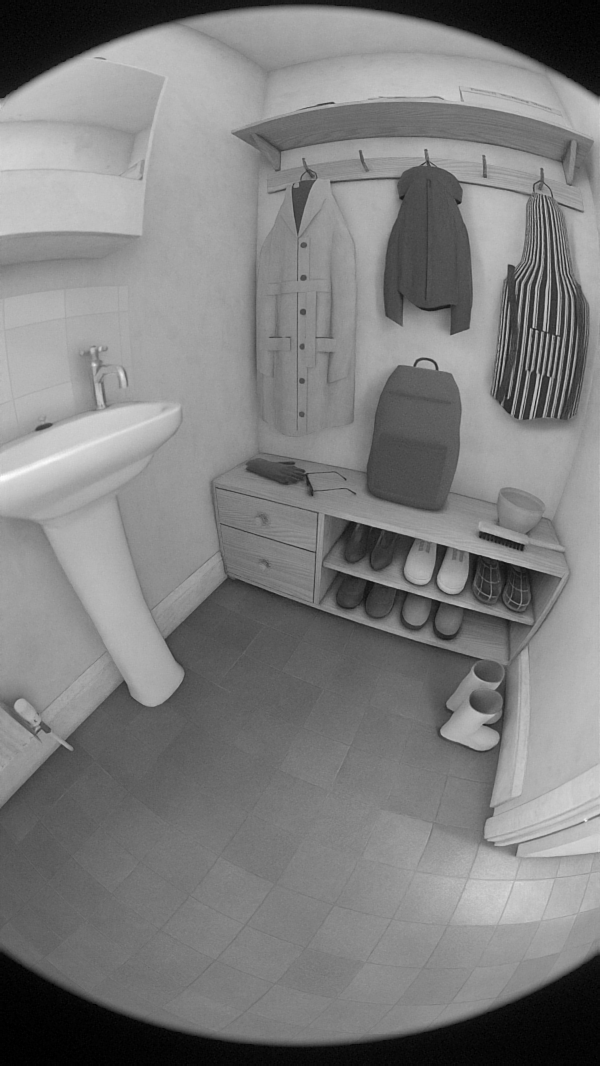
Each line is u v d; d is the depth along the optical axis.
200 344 0.891
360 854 0.490
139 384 0.744
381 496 1.021
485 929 0.205
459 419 0.820
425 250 0.644
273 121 0.431
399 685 0.935
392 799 0.618
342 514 0.948
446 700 0.871
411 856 0.467
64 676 0.692
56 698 0.661
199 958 0.188
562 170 0.289
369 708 0.870
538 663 0.736
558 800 0.313
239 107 0.424
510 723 0.715
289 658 1.034
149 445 0.486
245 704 0.879
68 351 0.520
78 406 0.596
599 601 0.514
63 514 0.422
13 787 0.449
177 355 0.826
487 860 0.403
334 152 0.593
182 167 0.484
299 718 0.845
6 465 0.401
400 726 0.810
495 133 0.286
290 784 0.668
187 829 0.528
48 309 0.430
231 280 0.893
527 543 0.764
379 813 0.586
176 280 0.705
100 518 0.567
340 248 0.752
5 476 0.294
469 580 0.997
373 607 1.113
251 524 1.133
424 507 0.971
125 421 0.609
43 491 0.337
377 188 0.643
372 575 1.027
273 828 0.557
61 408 0.557
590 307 0.553
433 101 0.233
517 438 0.893
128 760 0.668
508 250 0.597
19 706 0.495
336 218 0.706
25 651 0.572
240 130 0.470
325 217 0.702
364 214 0.721
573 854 0.296
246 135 0.506
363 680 0.958
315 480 1.135
